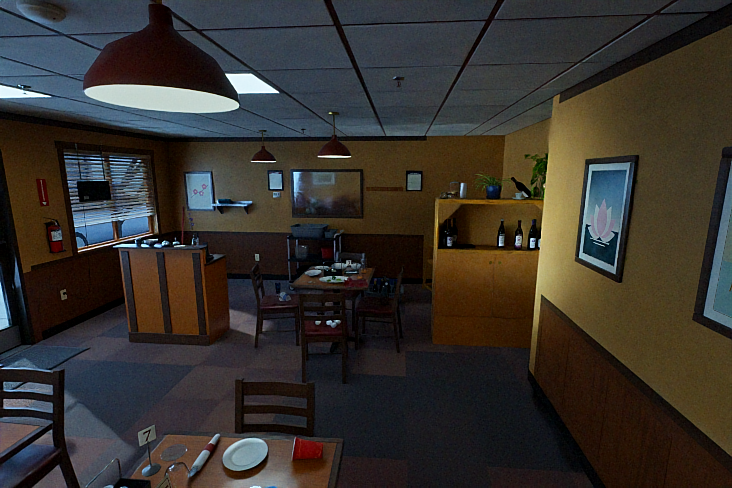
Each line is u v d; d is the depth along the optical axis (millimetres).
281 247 6244
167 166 6112
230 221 6241
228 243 6318
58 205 4187
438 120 4081
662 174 1636
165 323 3906
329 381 3241
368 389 3121
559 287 2674
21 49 1790
